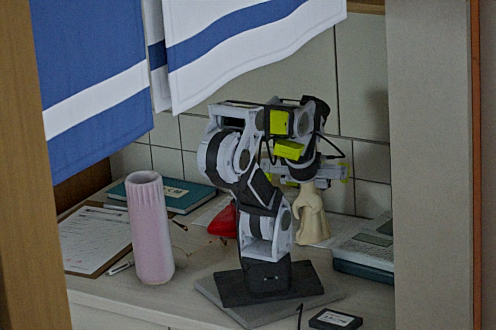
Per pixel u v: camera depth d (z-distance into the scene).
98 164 3.014
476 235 1.978
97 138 1.425
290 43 1.718
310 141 2.449
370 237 2.529
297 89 2.715
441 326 2.039
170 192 2.879
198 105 2.863
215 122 2.290
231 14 1.627
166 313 2.419
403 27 1.893
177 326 2.414
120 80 1.442
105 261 2.619
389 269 2.433
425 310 2.044
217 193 2.889
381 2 2.307
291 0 1.710
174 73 1.523
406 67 1.913
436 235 1.986
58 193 2.909
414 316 2.059
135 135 1.478
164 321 2.426
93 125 1.417
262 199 2.333
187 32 1.530
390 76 1.932
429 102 1.914
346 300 2.415
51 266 1.093
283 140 2.445
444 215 1.967
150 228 2.463
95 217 2.815
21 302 1.066
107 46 1.415
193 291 2.490
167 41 1.503
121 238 2.711
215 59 1.602
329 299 2.408
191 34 1.537
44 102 1.346
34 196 1.062
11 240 1.046
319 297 2.401
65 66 1.367
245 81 2.776
